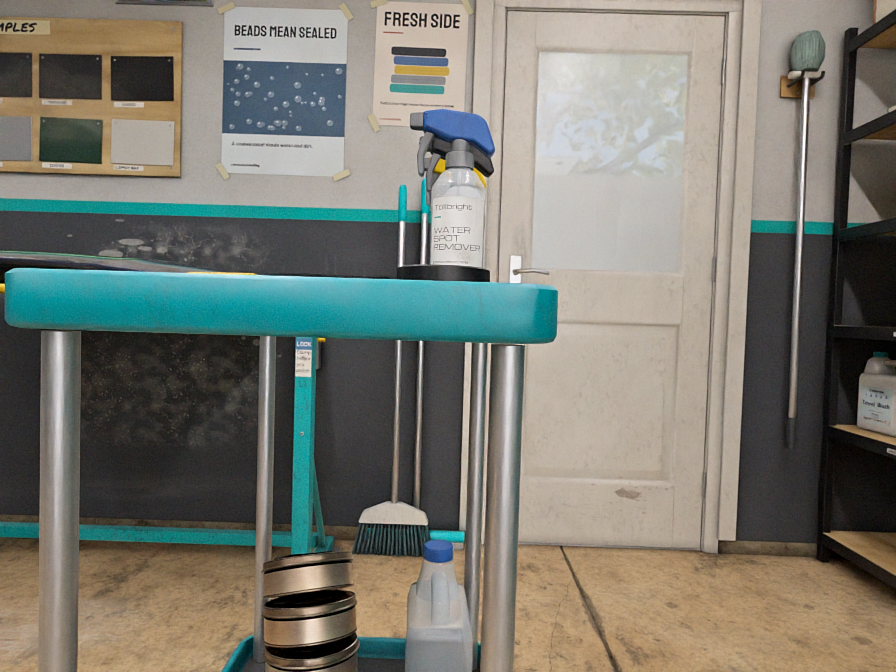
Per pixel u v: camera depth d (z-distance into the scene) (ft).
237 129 7.215
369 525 7.364
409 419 7.312
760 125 7.132
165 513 7.395
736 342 7.172
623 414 7.339
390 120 7.186
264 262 7.269
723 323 7.218
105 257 4.618
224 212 7.257
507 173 7.245
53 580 1.438
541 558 6.994
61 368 1.425
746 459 7.271
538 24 7.180
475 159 2.533
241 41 7.179
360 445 7.332
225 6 7.163
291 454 7.345
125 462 7.377
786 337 7.214
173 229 7.270
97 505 7.403
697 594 6.197
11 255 4.303
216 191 7.249
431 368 7.287
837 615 5.845
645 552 7.275
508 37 7.189
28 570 6.278
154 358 7.328
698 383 7.300
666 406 7.339
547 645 5.142
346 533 7.365
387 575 6.413
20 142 7.211
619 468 7.362
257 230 7.257
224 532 6.754
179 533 6.733
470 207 2.170
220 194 7.250
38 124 7.210
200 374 7.327
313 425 5.769
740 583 6.492
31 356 7.348
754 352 7.225
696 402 7.308
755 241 7.179
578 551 7.239
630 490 7.358
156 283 1.349
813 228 7.164
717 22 7.149
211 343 7.311
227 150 7.224
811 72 6.866
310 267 7.265
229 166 7.229
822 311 7.197
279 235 7.255
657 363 7.312
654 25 7.161
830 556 7.291
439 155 2.531
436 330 1.344
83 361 7.341
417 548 6.924
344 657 2.601
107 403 7.355
